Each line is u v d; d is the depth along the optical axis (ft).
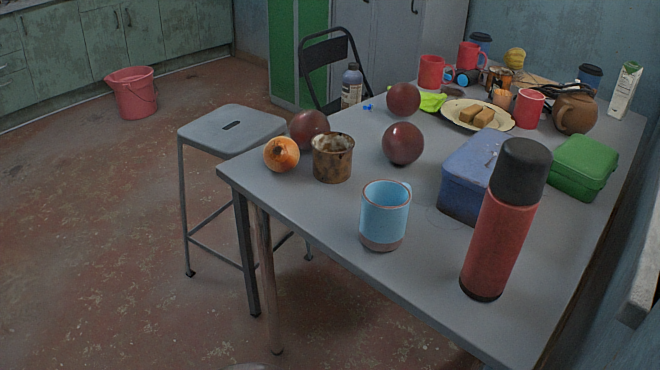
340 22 7.234
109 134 8.347
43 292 4.836
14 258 5.267
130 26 9.643
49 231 5.798
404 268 2.260
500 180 1.702
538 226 2.591
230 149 3.847
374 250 2.368
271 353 4.444
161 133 8.413
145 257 5.516
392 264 2.282
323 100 8.444
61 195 6.552
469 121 3.738
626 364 0.967
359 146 3.325
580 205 2.798
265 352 4.450
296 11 7.868
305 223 2.535
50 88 8.745
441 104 3.828
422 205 2.728
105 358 4.187
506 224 1.760
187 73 11.342
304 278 5.377
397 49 6.656
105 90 10.095
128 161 7.495
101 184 6.863
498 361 1.795
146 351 4.327
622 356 1.063
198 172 7.270
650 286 1.109
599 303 2.396
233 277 5.327
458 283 2.180
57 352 4.155
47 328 4.398
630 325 1.088
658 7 4.793
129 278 5.183
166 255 5.575
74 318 4.572
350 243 2.407
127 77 9.068
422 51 6.415
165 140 8.175
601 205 2.809
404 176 2.999
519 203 1.683
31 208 6.220
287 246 5.850
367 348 4.553
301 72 5.647
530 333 1.913
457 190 2.504
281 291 5.181
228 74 11.288
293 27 8.128
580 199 2.822
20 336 4.244
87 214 6.185
